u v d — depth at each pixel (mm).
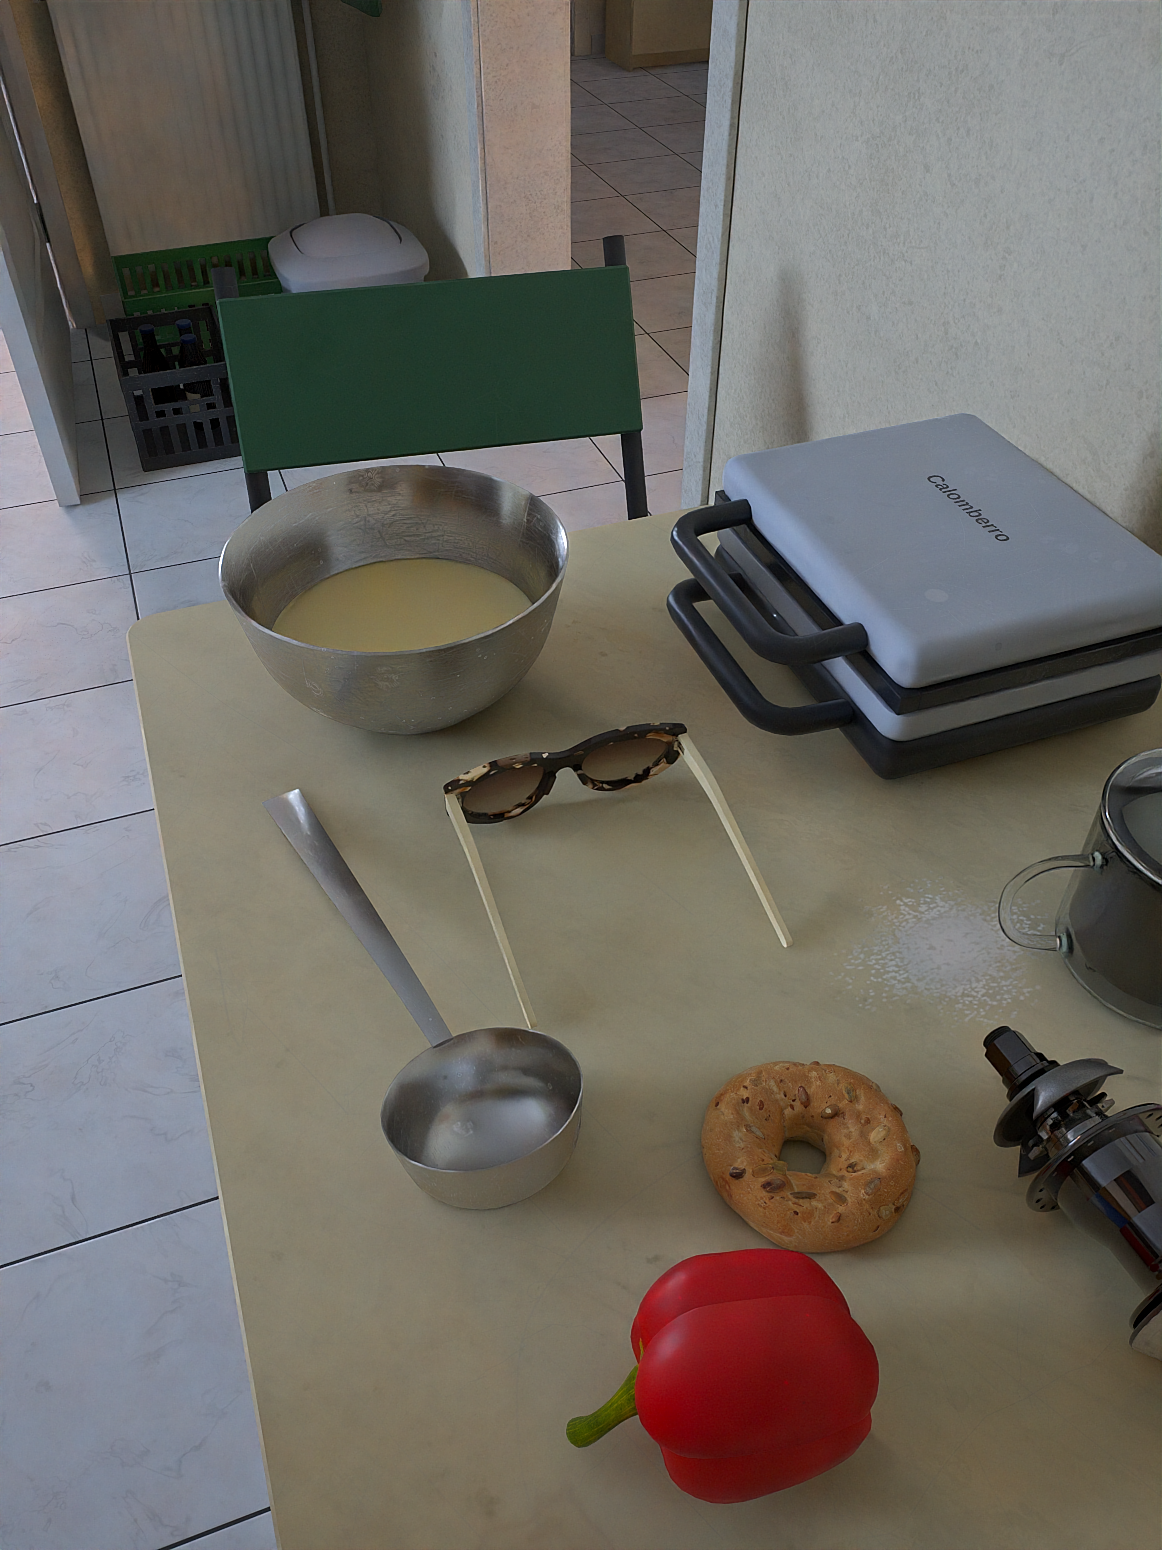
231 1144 538
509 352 1210
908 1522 429
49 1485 1118
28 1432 1152
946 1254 500
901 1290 489
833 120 1149
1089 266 890
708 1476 402
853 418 1239
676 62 4885
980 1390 461
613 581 860
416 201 2739
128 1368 1194
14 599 2159
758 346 1392
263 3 2654
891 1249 502
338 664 643
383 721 682
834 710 694
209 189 2850
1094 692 706
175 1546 1082
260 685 775
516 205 2254
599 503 2393
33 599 2159
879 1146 507
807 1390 399
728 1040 577
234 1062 569
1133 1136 474
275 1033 581
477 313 1196
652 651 800
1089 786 704
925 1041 576
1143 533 902
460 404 1212
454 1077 546
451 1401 459
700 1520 429
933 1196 519
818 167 1192
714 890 647
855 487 749
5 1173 1347
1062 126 883
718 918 632
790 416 1361
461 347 1200
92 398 2736
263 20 2671
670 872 656
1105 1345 473
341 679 653
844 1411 407
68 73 2614
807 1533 426
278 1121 546
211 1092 557
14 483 2459
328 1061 569
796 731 689
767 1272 429
